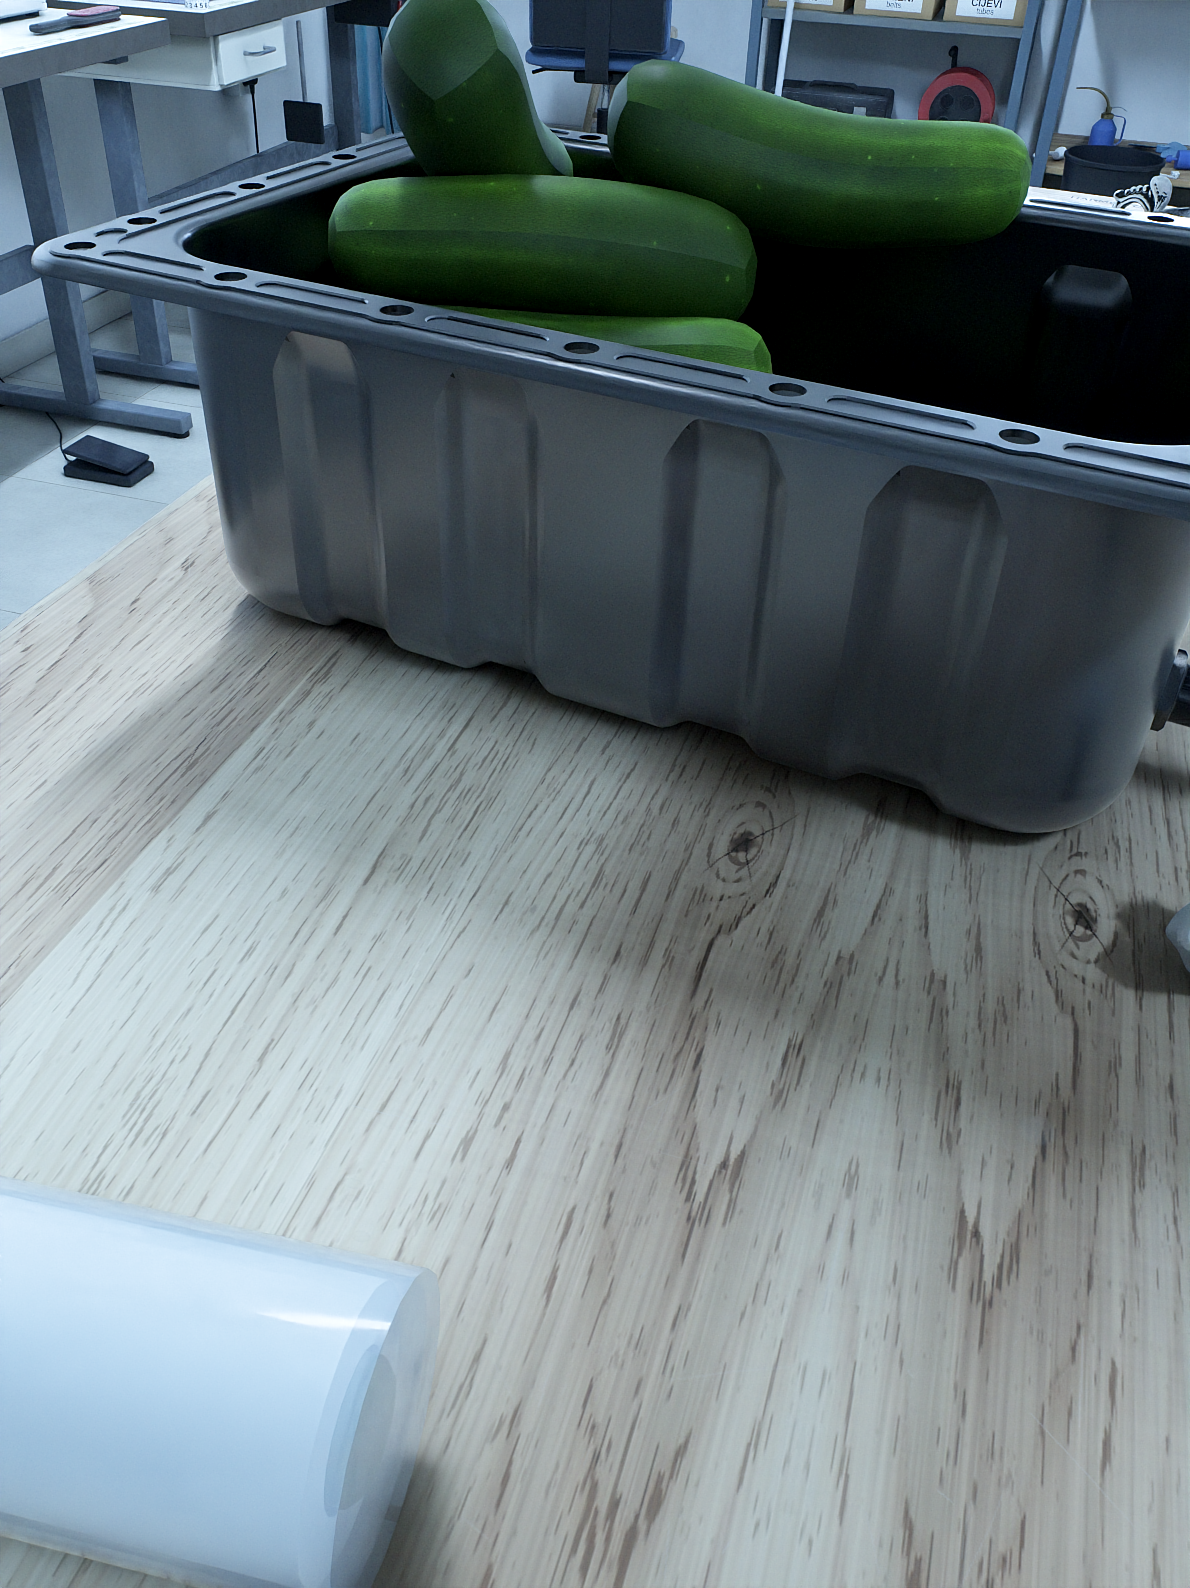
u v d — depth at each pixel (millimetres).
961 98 4415
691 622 404
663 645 409
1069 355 502
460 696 457
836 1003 347
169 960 351
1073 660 352
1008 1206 299
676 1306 277
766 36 4757
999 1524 244
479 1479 247
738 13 4743
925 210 464
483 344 355
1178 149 4424
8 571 2334
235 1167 300
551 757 430
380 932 363
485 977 350
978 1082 327
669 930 367
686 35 4832
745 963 358
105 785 410
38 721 436
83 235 420
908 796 420
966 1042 338
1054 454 306
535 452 393
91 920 363
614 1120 314
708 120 458
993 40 4561
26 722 436
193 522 555
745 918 372
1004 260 500
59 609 494
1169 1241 293
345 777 418
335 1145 306
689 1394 262
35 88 2492
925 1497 247
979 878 389
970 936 369
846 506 356
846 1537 241
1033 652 354
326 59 4138
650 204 450
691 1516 243
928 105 4462
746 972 355
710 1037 336
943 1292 281
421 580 437
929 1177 304
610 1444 253
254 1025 334
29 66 2125
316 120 3238
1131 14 4405
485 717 447
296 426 429
